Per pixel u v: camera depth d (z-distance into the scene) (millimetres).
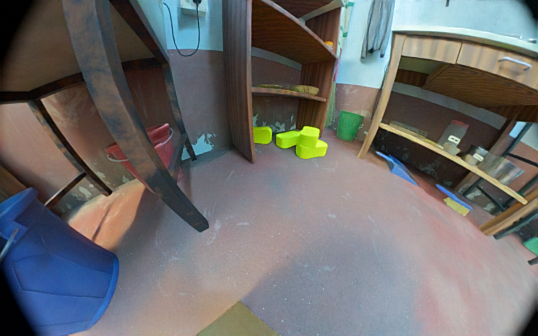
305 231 232
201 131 478
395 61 230
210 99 429
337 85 862
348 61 662
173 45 197
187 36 207
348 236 211
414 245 144
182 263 134
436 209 211
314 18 378
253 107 618
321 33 416
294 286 133
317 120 773
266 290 126
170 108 320
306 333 66
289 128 944
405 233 180
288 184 371
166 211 223
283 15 182
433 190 308
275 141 694
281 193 336
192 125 430
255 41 341
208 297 99
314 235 222
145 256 112
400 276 103
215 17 215
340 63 725
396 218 227
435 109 312
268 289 128
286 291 125
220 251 176
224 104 492
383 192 331
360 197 317
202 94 390
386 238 185
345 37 541
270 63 513
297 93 452
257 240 210
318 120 766
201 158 487
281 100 727
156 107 275
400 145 610
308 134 473
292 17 194
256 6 144
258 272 153
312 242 208
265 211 278
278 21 211
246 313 82
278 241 211
